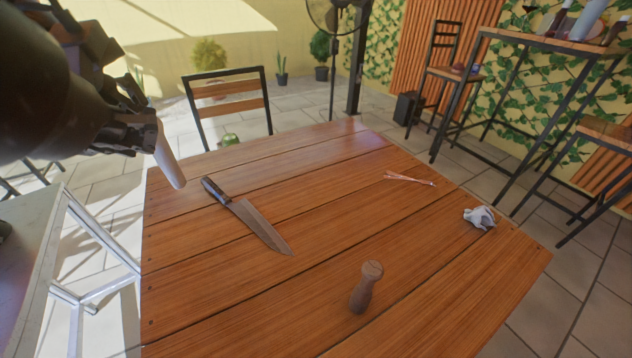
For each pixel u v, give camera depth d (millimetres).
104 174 1733
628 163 1319
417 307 354
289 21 3405
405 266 414
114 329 866
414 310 350
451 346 306
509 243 450
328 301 363
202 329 321
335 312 349
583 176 1590
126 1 2285
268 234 462
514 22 1659
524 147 1959
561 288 1028
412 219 505
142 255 415
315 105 2919
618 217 1422
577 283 1043
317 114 2689
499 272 398
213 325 327
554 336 855
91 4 2129
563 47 916
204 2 2710
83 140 145
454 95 1632
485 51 1973
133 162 1873
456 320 335
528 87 1761
